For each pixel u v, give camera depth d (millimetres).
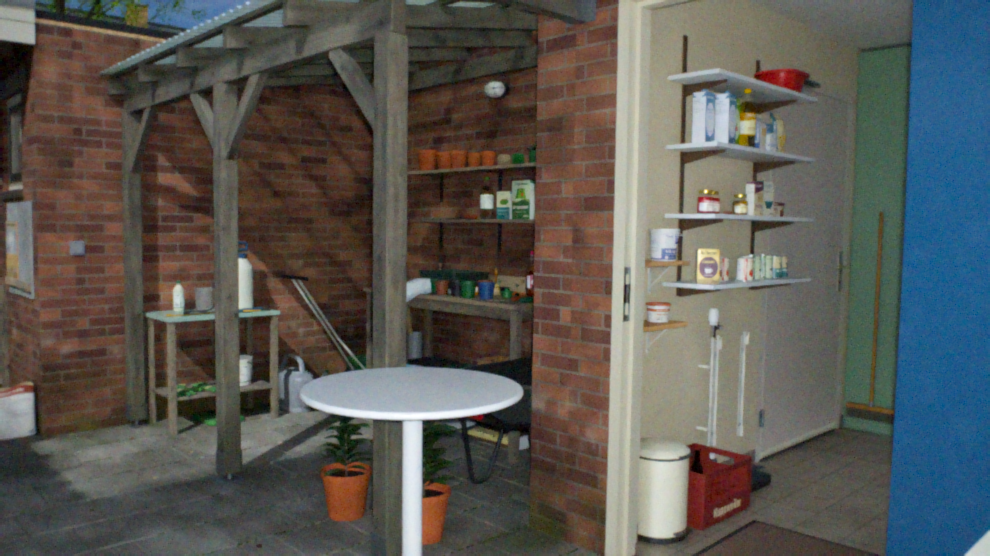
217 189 3606
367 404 2094
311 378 5075
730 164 3750
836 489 3699
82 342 4510
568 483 3035
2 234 5021
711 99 3275
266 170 5256
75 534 3028
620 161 2791
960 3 1884
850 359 4850
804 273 4387
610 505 2884
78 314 4486
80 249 4462
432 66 5277
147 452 4153
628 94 2758
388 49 2581
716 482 3508
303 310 5518
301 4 2938
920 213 1995
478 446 4389
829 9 3899
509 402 2172
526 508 3417
